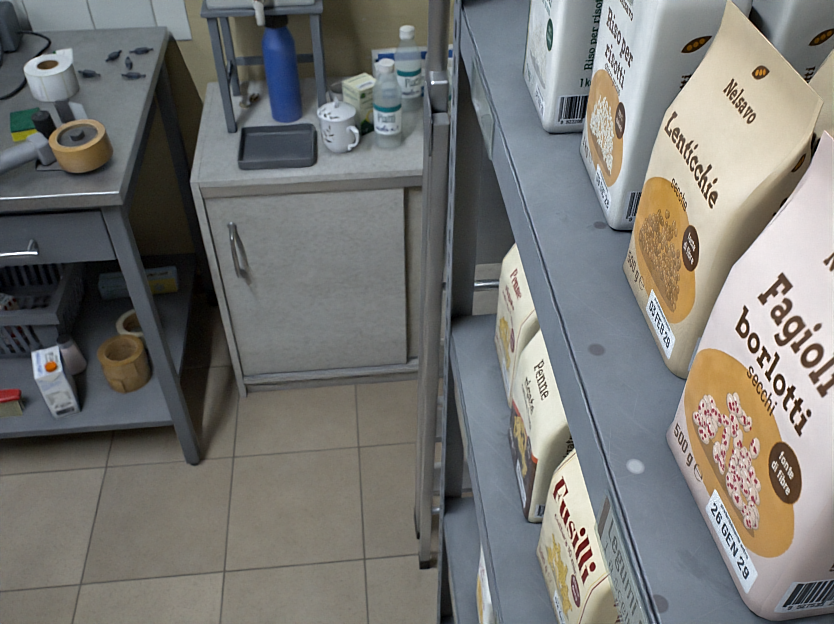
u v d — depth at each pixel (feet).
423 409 4.676
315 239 6.455
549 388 2.671
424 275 3.927
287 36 6.085
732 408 1.139
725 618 1.152
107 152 5.076
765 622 1.148
